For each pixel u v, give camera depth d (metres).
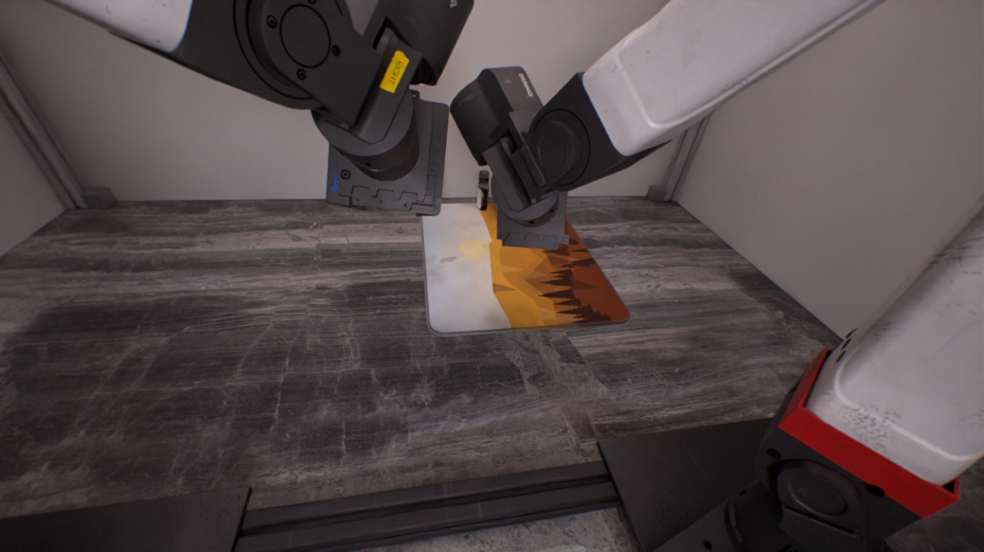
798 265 0.585
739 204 0.686
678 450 0.342
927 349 0.162
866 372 0.179
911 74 0.442
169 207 0.678
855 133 0.501
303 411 0.385
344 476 0.338
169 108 0.609
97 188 0.659
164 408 0.377
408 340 0.470
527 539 0.310
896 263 0.465
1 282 0.499
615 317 0.526
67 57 0.549
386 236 0.654
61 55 0.547
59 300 0.481
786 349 0.506
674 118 0.200
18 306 0.469
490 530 0.313
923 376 0.165
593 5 0.618
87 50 0.548
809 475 0.202
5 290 0.488
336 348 0.452
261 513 0.284
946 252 0.156
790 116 0.586
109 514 0.272
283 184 0.714
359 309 0.507
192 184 0.687
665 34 0.187
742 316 0.553
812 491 0.206
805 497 0.210
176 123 0.623
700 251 0.690
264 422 0.373
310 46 0.155
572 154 0.235
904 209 0.455
